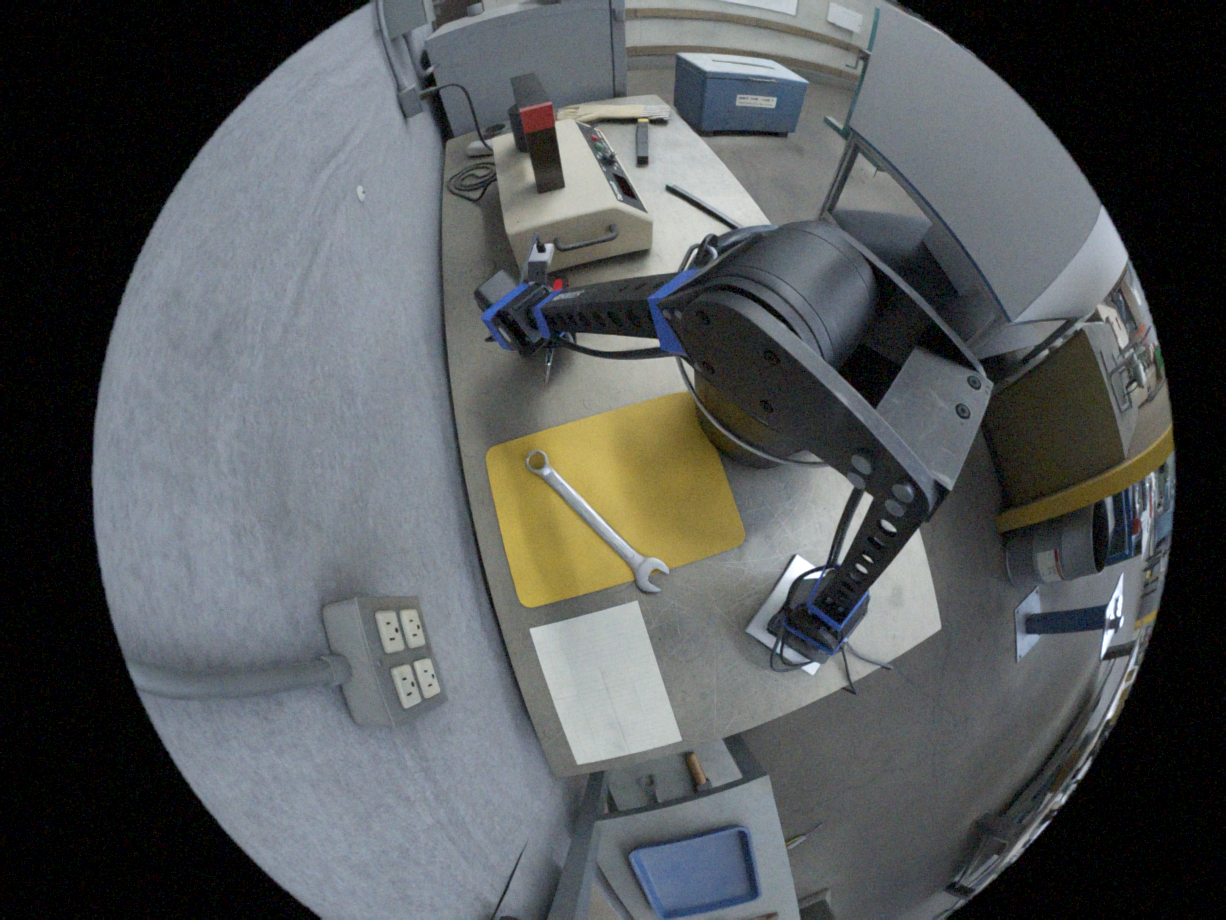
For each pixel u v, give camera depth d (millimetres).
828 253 146
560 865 434
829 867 1089
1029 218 532
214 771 54
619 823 534
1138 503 608
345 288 415
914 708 1303
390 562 425
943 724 1263
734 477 656
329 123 271
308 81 139
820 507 642
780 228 165
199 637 111
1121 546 871
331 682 219
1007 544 1443
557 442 670
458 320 736
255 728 126
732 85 1640
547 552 629
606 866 505
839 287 145
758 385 170
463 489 734
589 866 399
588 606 612
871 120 962
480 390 698
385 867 146
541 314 402
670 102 2273
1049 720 1112
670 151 866
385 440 486
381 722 233
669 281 240
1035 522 1180
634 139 884
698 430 672
